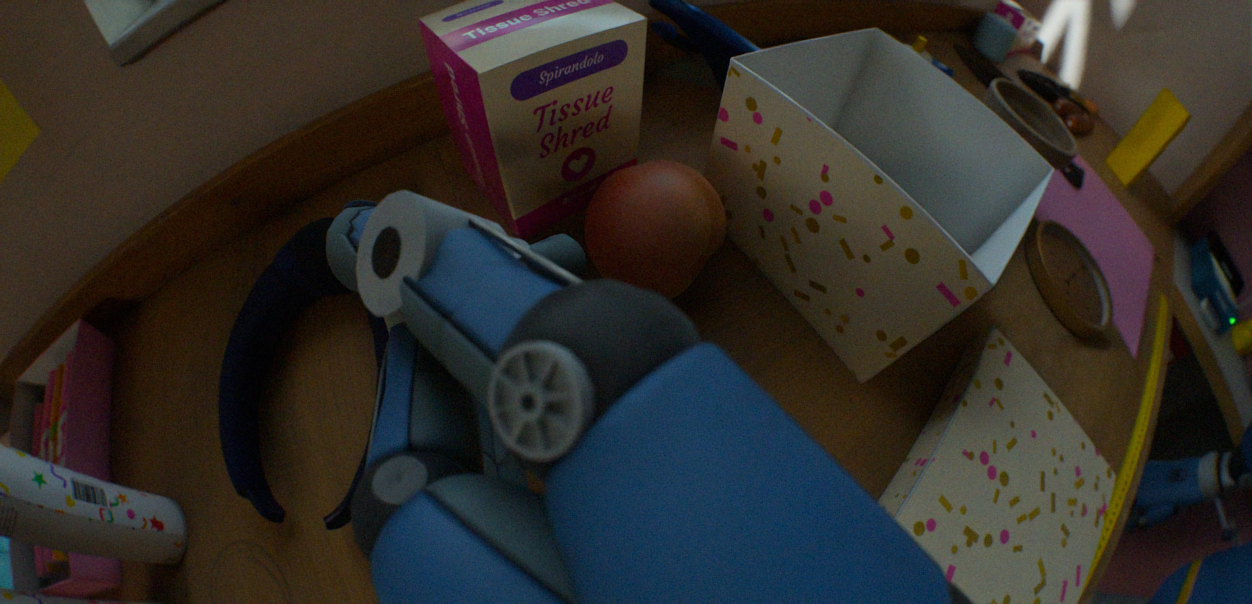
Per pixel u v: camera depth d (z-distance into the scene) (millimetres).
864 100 298
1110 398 222
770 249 255
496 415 59
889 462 211
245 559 161
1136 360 241
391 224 86
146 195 216
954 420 191
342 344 238
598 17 200
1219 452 271
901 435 219
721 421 52
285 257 213
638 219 204
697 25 308
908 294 176
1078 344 251
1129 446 196
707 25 303
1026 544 150
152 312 238
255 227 286
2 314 123
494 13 204
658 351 60
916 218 154
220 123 229
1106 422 211
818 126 177
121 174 186
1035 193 190
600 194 224
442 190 305
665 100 369
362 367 231
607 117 242
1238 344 257
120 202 198
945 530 161
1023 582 138
